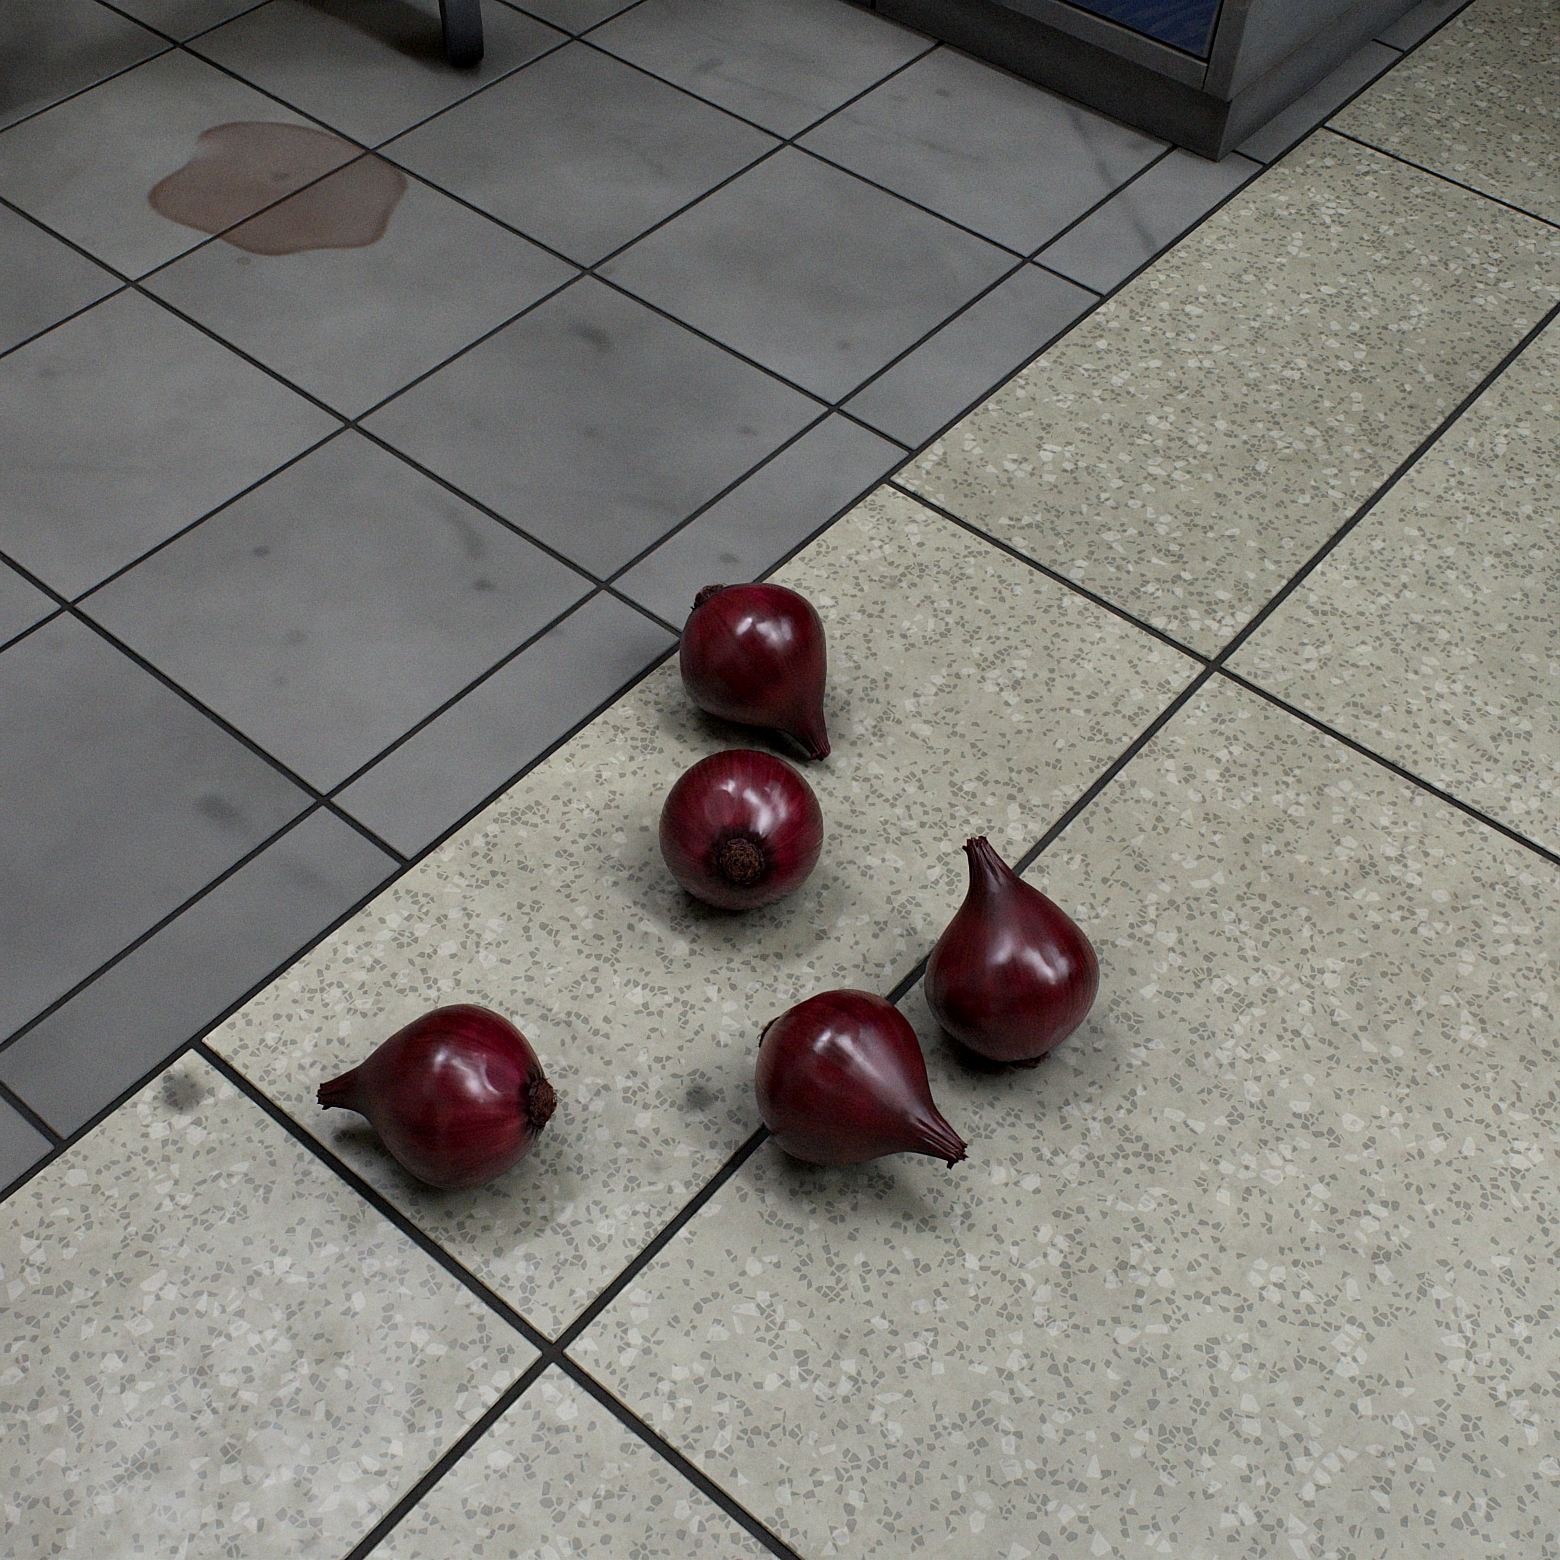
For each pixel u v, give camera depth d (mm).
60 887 898
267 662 992
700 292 1202
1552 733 985
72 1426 736
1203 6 1234
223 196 1253
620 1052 849
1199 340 1184
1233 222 1265
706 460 1101
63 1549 707
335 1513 718
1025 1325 773
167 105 1320
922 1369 760
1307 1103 842
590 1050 849
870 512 1077
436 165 1283
